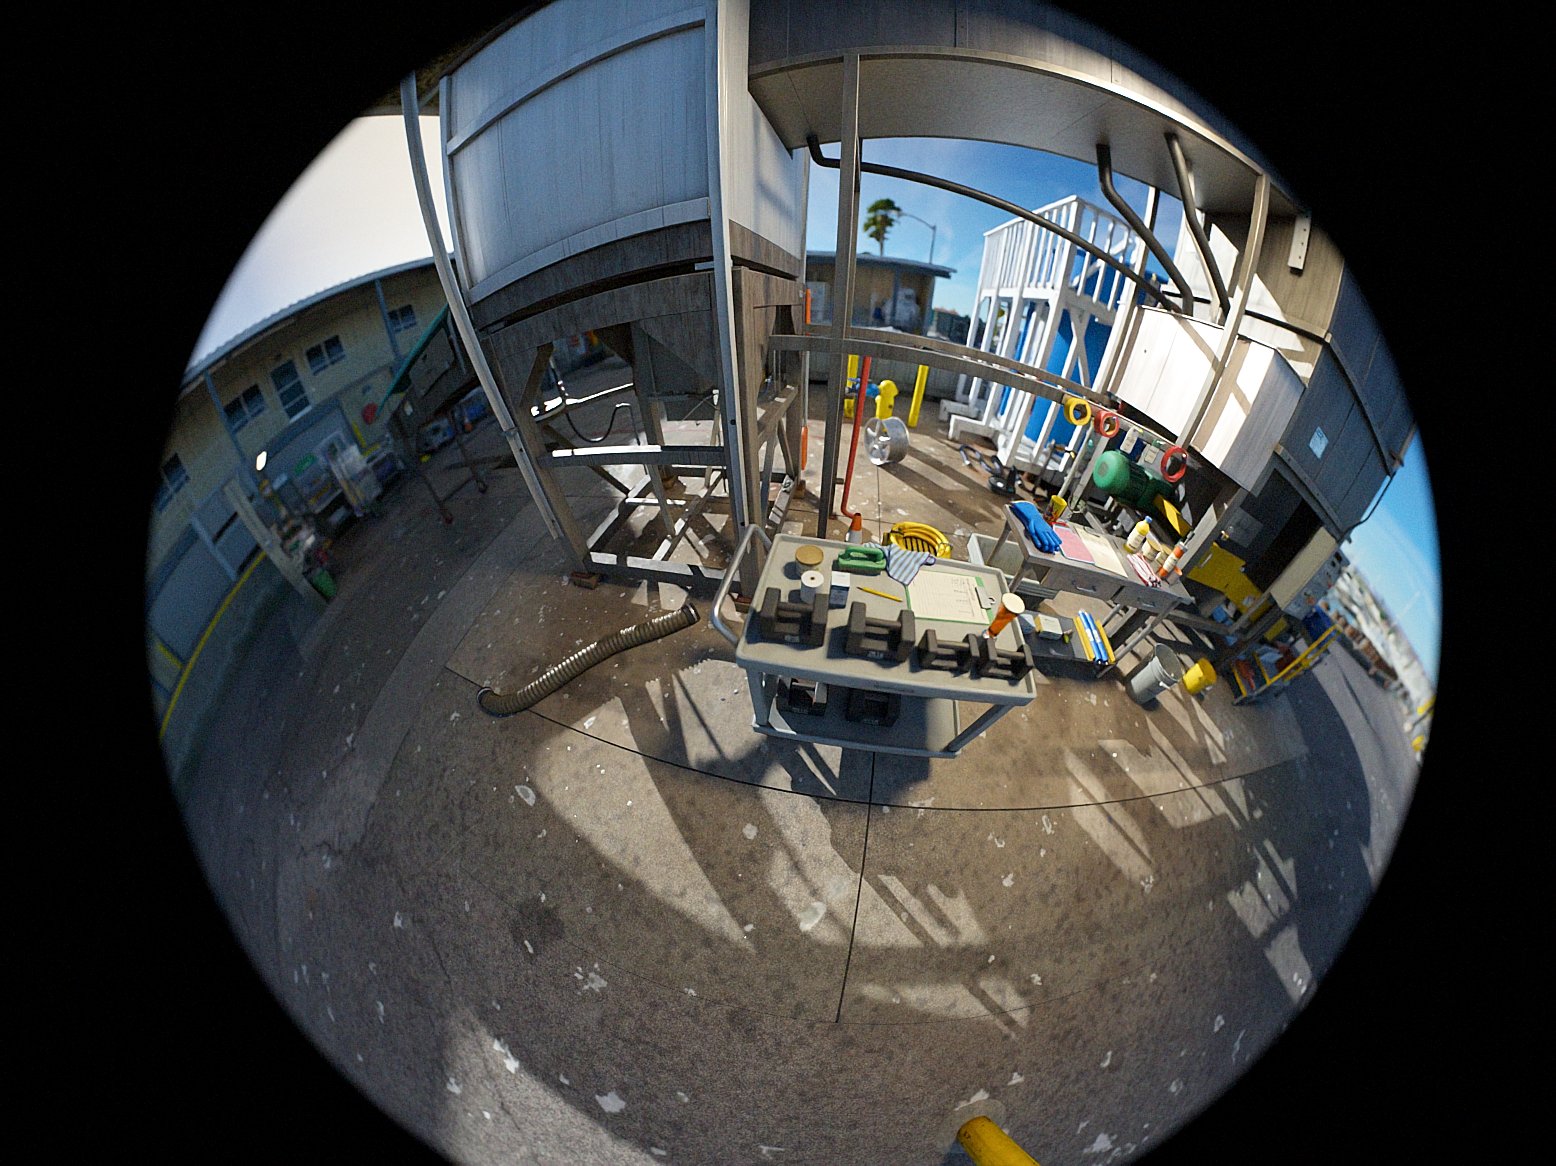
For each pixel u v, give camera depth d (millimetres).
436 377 1397
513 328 889
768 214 881
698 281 799
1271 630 1154
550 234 607
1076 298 1690
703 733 1556
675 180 518
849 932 977
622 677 1734
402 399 1593
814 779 1425
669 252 717
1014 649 945
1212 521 886
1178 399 853
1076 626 1709
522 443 1358
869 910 1036
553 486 1643
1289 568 695
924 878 1109
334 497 2737
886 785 1399
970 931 923
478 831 1059
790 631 927
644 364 1953
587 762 1405
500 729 1447
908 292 9425
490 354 965
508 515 2878
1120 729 1463
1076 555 1143
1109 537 1281
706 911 1023
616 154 410
